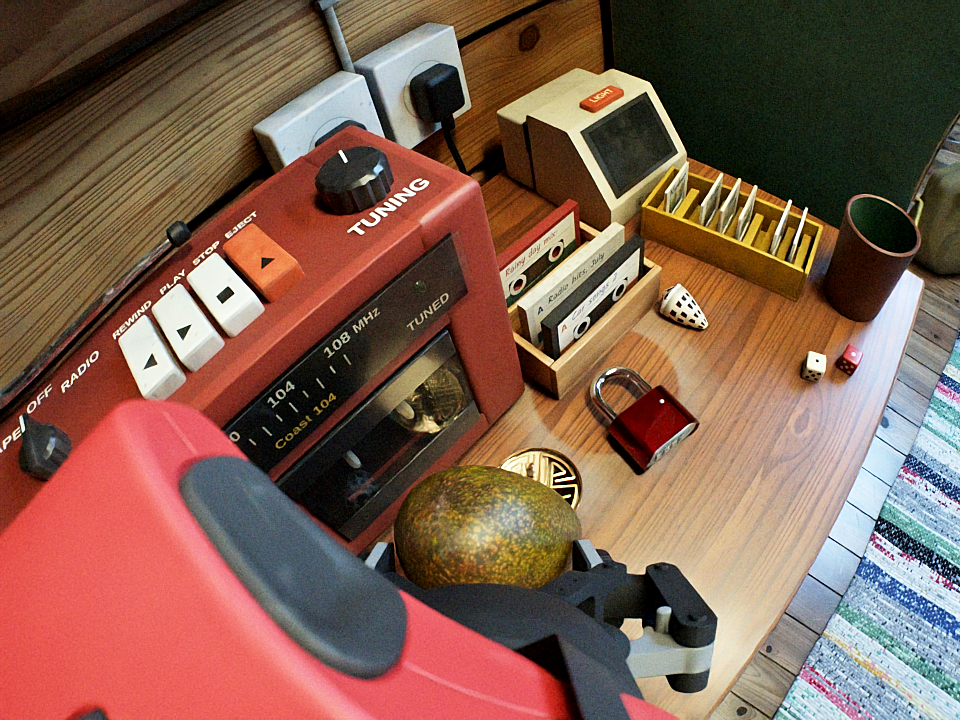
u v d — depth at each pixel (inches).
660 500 13.19
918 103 14.18
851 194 18.98
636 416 13.64
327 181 9.16
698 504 12.92
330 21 13.16
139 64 10.12
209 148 12.94
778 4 15.43
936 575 32.09
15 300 10.34
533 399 15.50
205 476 2.05
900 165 16.17
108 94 9.92
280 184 10.51
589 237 16.90
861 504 37.18
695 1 17.90
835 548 35.74
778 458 13.15
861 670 29.74
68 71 9.08
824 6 14.27
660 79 22.42
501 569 8.11
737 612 11.10
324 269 8.73
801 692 29.90
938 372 41.96
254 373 7.96
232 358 7.96
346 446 10.47
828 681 29.86
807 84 17.07
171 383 7.67
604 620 7.19
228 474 2.25
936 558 32.76
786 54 16.80
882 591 32.47
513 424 15.15
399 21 15.16
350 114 14.48
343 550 2.49
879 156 16.68
